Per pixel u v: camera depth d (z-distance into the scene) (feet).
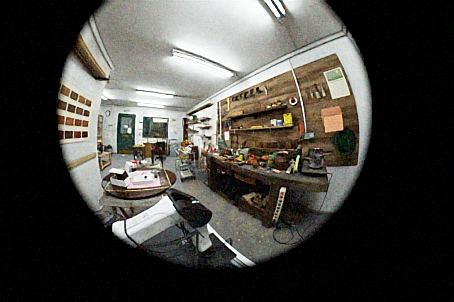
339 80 1.591
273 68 4.481
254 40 3.173
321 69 2.242
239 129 5.923
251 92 5.783
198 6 1.786
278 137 4.056
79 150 1.164
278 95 4.224
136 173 2.634
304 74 2.987
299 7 1.124
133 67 4.134
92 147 2.057
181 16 2.070
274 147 4.081
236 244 1.265
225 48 3.797
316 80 2.523
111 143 9.296
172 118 16.593
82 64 1.086
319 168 1.458
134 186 1.799
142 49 3.105
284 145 3.618
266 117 4.778
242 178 3.591
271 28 2.393
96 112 2.577
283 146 3.752
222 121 8.053
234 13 2.052
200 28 2.684
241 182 4.015
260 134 4.998
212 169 5.391
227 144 7.348
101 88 2.798
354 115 1.089
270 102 4.621
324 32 1.439
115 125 10.253
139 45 2.821
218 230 2.046
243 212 3.030
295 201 2.391
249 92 5.923
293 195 2.618
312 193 1.896
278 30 2.389
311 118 2.762
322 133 2.271
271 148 4.189
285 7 1.363
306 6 0.948
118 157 8.358
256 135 5.222
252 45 3.479
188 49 3.745
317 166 1.515
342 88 1.517
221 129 8.207
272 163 3.430
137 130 12.523
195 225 0.409
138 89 7.059
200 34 2.972
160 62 4.331
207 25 2.570
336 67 1.609
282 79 4.005
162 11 1.706
